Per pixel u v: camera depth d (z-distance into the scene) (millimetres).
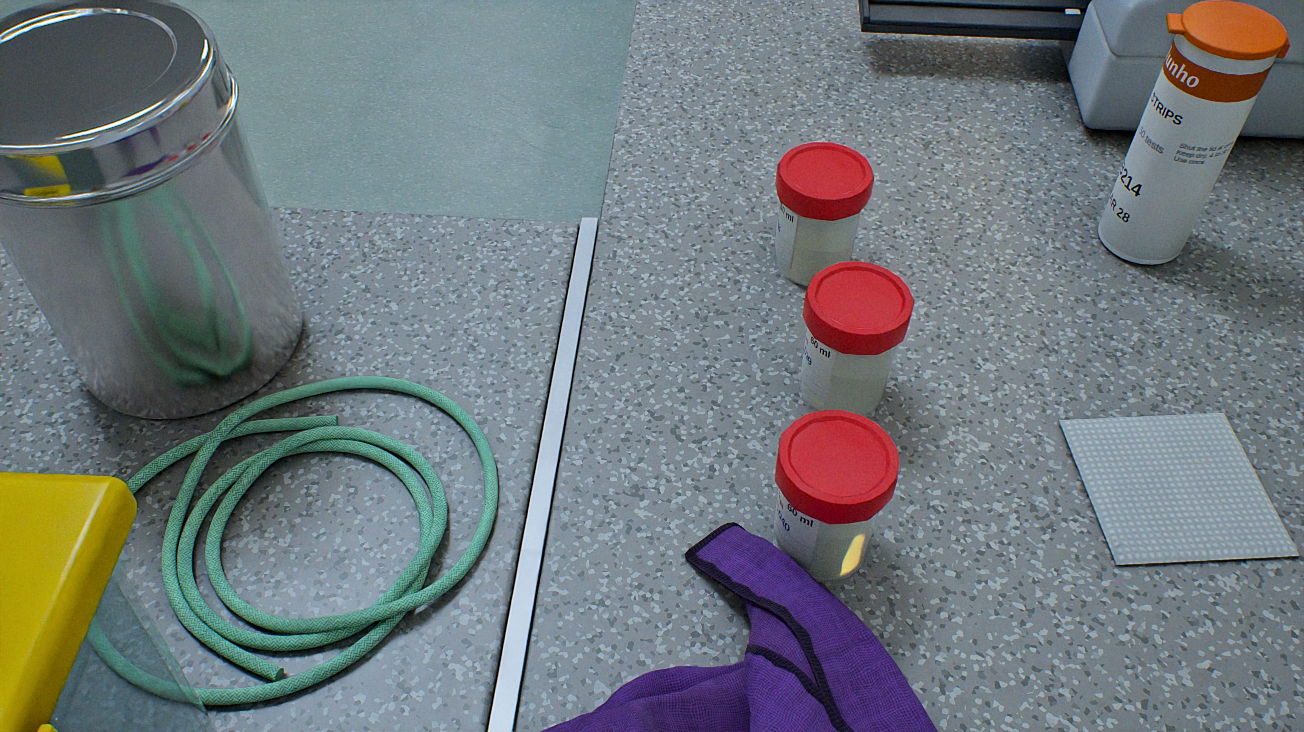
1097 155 619
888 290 466
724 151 623
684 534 452
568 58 2324
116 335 449
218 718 399
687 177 607
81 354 466
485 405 498
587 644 419
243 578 438
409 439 485
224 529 454
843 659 396
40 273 428
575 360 519
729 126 639
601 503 462
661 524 455
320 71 2294
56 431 489
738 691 393
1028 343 523
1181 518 452
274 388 505
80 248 413
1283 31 476
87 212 401
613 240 573
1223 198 594
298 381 508
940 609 428
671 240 573
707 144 627
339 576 439
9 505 276
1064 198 594
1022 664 413
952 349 520
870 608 429
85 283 427
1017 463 475
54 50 420
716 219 584
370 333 528
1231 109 487
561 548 447
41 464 476
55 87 403
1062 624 424
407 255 565
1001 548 447
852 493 396
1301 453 479
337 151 2112
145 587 436
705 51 691
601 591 434
